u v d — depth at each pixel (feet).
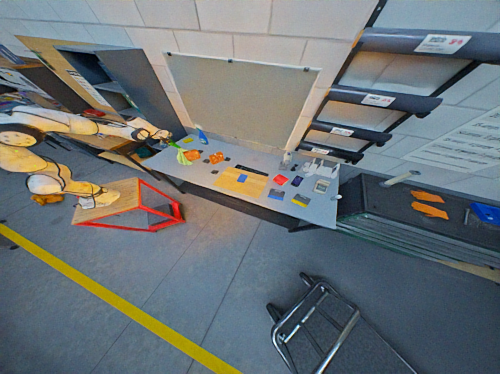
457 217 2.875
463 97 1.911
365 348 2.880
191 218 5.578
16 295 3.797
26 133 1.492
